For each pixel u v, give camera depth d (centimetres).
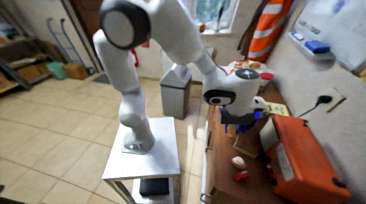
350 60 57.6
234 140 70.0
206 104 217.1
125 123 49.6
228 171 59.0
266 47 121.5
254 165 60.4
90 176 145.7
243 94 44.0
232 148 66.7
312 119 69.9
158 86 274.6
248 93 43.4
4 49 301.3
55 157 168.0
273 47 125.4
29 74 302.4
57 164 160.8
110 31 29.4
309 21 86.0
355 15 60.2
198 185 129.5
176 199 100.5
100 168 150.8
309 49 71.5
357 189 49.5
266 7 115.6
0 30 275.9
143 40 32.8
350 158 52.6
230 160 62.4
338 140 57.3
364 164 48.6
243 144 64.6
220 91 45.2
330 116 61.9
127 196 93.1
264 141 63.9
